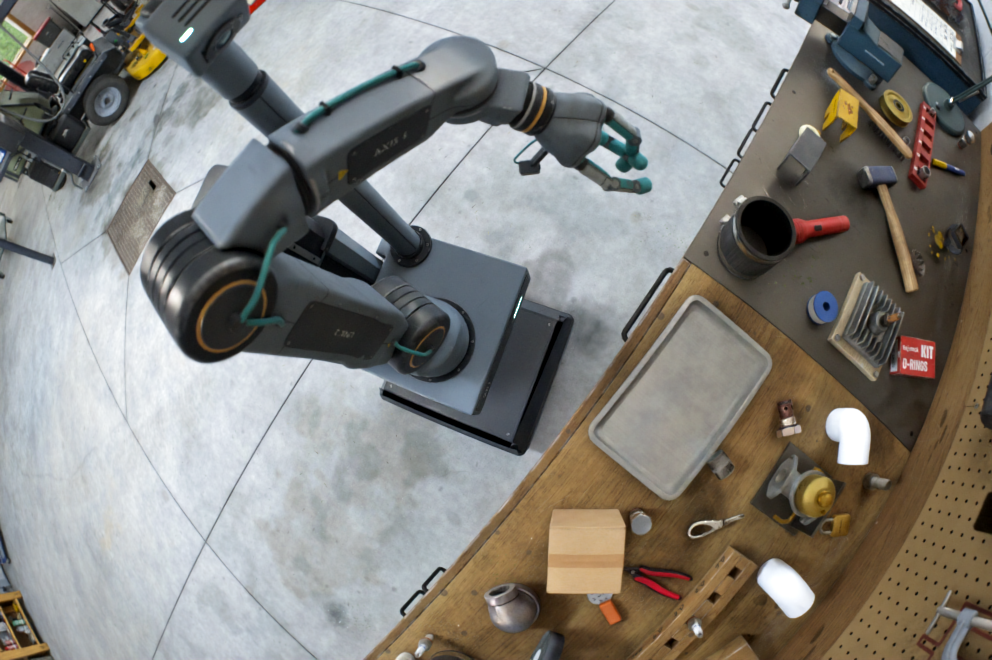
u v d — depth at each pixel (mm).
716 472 603
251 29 2272
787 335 639
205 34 219
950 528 336
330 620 1555
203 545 1710
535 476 672
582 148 450
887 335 560
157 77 2445
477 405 838
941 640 223
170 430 1835
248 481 1714
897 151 632
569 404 1559
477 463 1576
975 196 580
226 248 276
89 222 2296
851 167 656
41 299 2344
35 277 2435
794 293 647
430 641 621
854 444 515
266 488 1694
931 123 609
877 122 625
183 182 2094
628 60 1748
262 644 1578
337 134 311
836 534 549
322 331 448
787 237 580
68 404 2063
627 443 654
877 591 409
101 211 2274
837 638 432
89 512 1897
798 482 519
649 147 1664
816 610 534
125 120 2434
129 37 2298
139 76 2398
